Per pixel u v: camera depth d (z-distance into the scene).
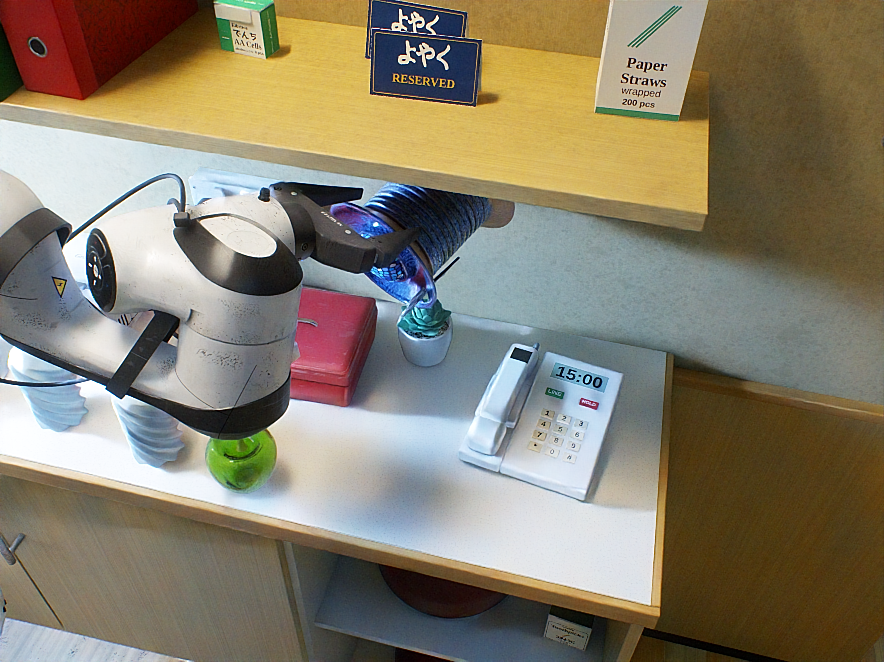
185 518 1.098
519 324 1.296
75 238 1.247
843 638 1.649
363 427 1.129
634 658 1.813
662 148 0.816
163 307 0.630
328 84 0.898
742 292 1.149
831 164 0.988
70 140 1.261
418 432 1.125
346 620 1.323
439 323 1.177
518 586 0.967
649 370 1.225
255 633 1.309
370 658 1.689
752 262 1.111
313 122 0.836
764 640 1.726
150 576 1.257
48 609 1.465
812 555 1.489
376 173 0.793
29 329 0.655
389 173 0.790
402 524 1.017
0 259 0.618
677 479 1.435
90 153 1.270
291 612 1.222
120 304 0.636
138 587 1.297
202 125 0.826
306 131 0.822
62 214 1.380
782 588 1.582
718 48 0.927
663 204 0.744
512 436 1.088
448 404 1.165
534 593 0.969
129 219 0.649
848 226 1.039
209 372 0.642
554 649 1.296
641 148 0.815
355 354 1.127
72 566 1.304
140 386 0.676
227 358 0.634
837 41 0.891
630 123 0.852
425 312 1.165
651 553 0.996
